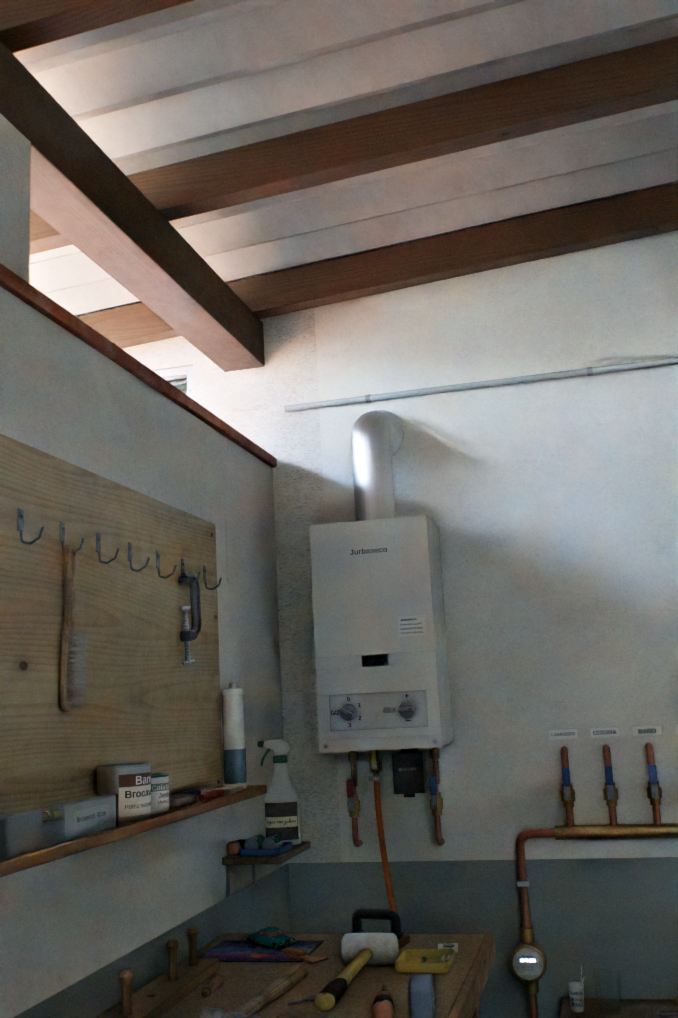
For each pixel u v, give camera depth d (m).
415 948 2.011
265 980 1.835
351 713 2.507
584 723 2.602
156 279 2.349
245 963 1.963
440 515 2.790
